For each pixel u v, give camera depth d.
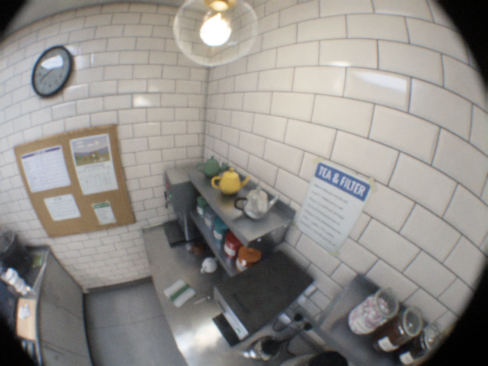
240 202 0.677
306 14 0.333
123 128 0.866
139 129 0.933
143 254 1.337
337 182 0.421
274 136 0.623
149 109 0.916
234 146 0.890
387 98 0.241
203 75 1.010
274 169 0.654
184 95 1.007
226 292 0.429
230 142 0.915
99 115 0.735
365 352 0.119
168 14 0.650
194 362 0.397
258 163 0.736
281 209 0.639
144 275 1.446
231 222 0.553
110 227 1.029
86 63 0.531
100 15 0.400
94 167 0.823
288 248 0.636
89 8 0.313
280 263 0.552
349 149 0.374
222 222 0.789
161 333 0.963
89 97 0.647
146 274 1.457
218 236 0.778
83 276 0.976
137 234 1.222
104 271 1.123
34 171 0.514
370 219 0.334
